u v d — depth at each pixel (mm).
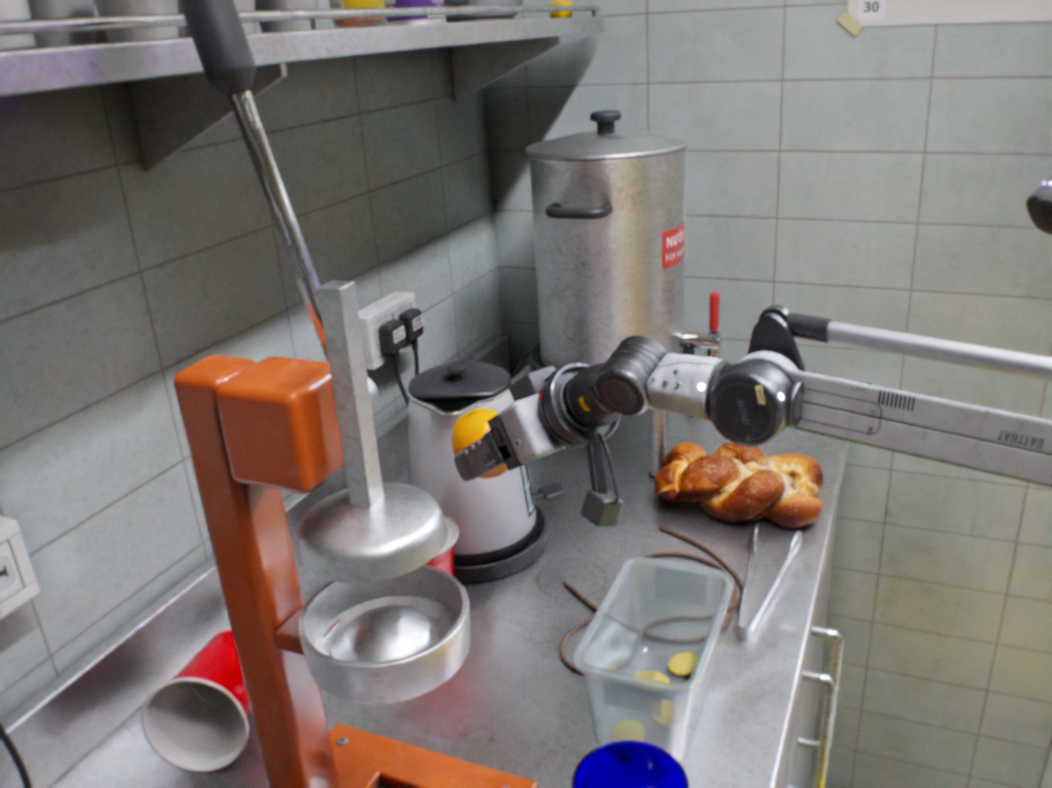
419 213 1286
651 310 1183
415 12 823
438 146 1316
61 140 731
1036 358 561
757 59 1255
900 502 1419
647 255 1152
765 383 596
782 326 639
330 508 563
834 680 1069
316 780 691
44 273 730
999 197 1197
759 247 1356
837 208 1289
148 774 769
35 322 727
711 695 825
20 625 741
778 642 888
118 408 818
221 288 928
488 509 1002
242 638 635
